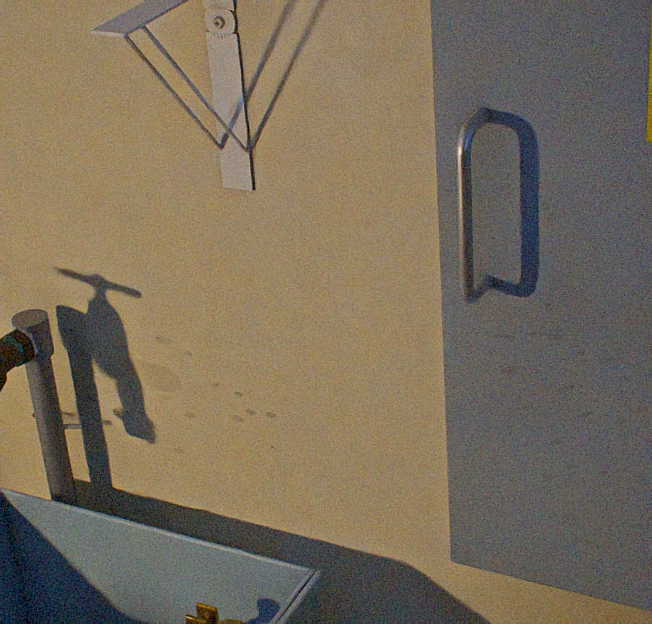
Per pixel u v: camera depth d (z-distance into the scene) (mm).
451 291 848
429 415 1043
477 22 762
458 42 772
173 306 1107
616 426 839
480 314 846
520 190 796
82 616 1230
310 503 1138
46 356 1142
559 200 788
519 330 839
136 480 1218
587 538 886
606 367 823
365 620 1170
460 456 902
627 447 842
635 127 748
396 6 904
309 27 940
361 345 1041
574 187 780
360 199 984
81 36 1028
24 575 1241
